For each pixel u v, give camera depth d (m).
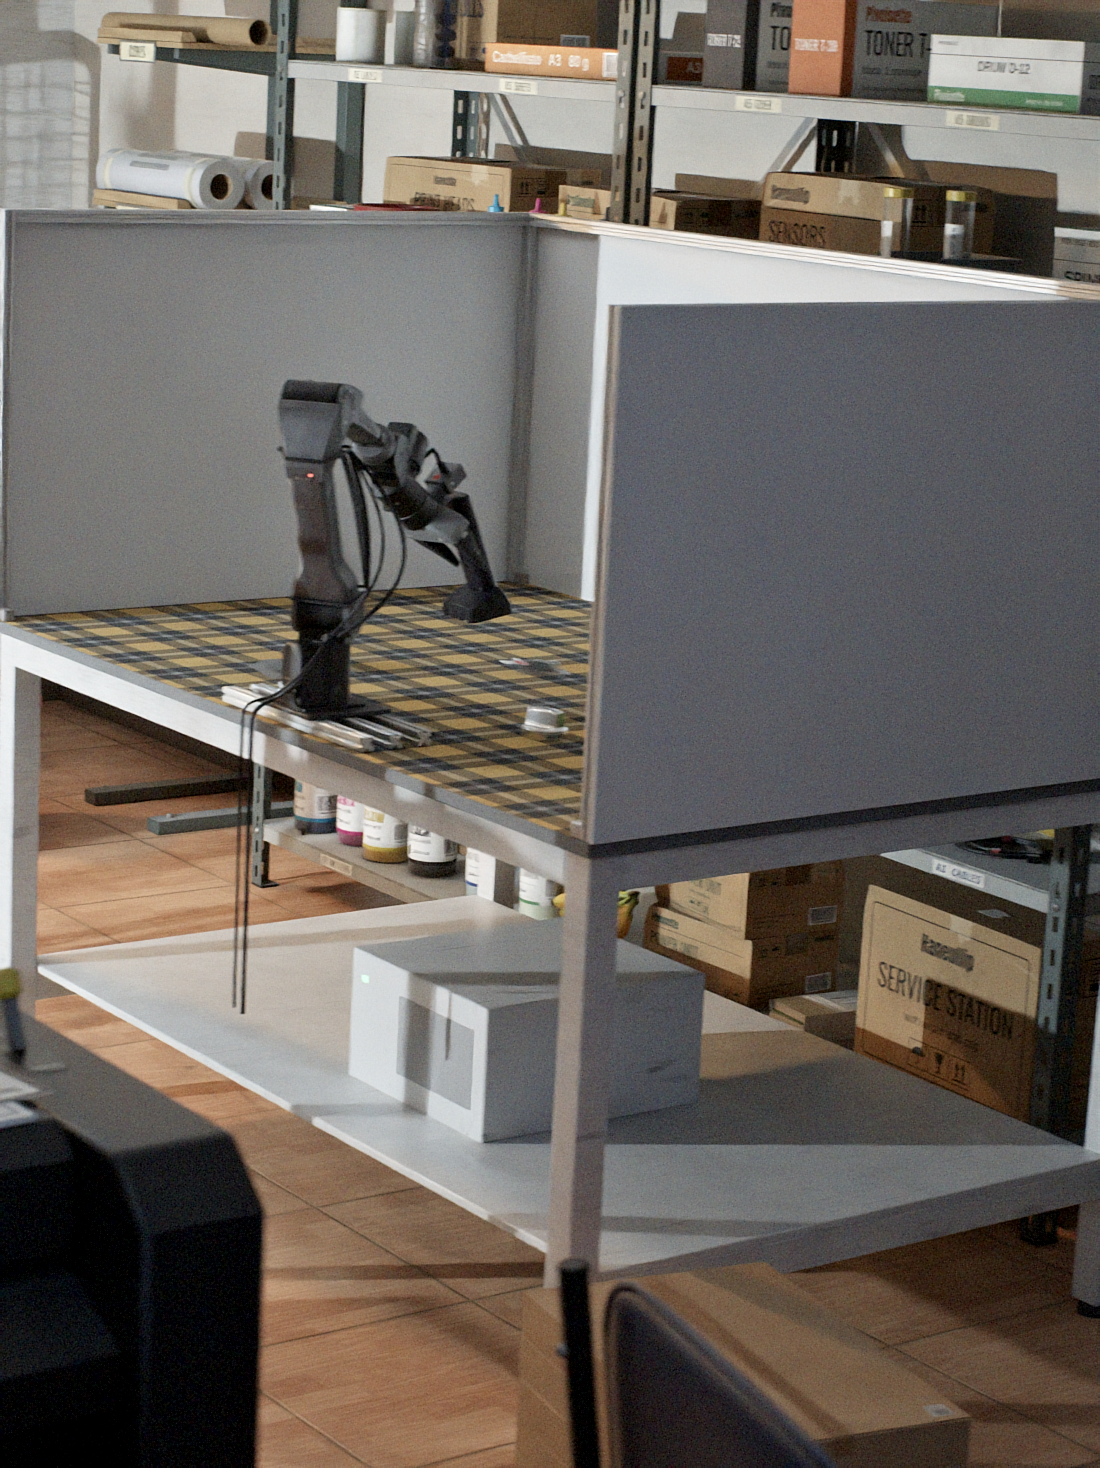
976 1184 4.249
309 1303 4.357
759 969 5.317
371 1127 4.354
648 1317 2.142
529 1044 4.326
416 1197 4.771
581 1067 3.800
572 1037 3.804
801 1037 4.842
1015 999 4.752
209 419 5.069
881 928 4.999
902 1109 4.535
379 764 4.075
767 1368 3.446
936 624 3.971
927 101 4.956
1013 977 4.753
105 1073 2.291
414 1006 4.415
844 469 3.833
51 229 4.844
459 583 5.412
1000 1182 4.263
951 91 4.708
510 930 4.651
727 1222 4.069
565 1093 3.825
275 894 6.380
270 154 6.961
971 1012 4.836
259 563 5.175
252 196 6.562
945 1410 3.362
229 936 5.222
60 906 6.218
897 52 4.955
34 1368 2.106
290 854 6.690
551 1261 3.878
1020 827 4.151
